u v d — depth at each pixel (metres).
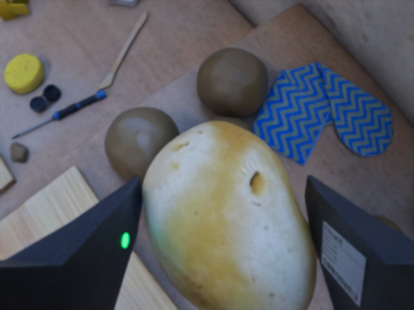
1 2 0.536
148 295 0.327
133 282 0.330
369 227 0.086
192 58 0.571
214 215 0.107
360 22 0.384
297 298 0.109
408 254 0.073
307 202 0.123
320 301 0.350
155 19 0.589
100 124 0.534
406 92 0.389
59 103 0.540
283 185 0.115
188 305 0.343
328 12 0.422
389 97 0.422
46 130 0.527
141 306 0.324
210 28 0.589
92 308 0.087
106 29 0.580
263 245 0.104
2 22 0.577
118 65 0.556
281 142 0.389
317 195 0.109
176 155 0.114
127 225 0.110
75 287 0.078
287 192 0.115
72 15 0.585
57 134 0.527
